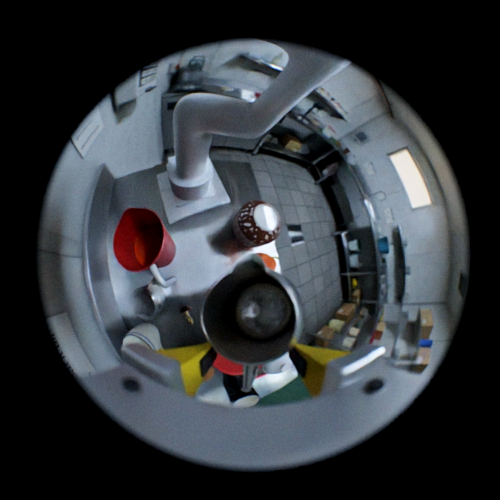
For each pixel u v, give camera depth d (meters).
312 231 1.887
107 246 0.192
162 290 0.267
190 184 0.247
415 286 0.879
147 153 0.463
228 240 0.362
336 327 1.472
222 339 0.085
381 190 1.305
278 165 1.772
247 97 0.554
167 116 0.463
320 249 1.934
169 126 0.601
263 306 0.139
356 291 2.015
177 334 0.264
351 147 1.432
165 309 0.263
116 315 0.169
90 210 0.104
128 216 0.141
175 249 0.282
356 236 2.140
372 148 1.027
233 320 0.132
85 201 0.084
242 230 0.283
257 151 1.623
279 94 0.059
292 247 1.649
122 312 0.195
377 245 1.383
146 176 0.255
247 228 0.276
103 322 0.108
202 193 0.307
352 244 1.928
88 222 0.103
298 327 0.055
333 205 2.415
